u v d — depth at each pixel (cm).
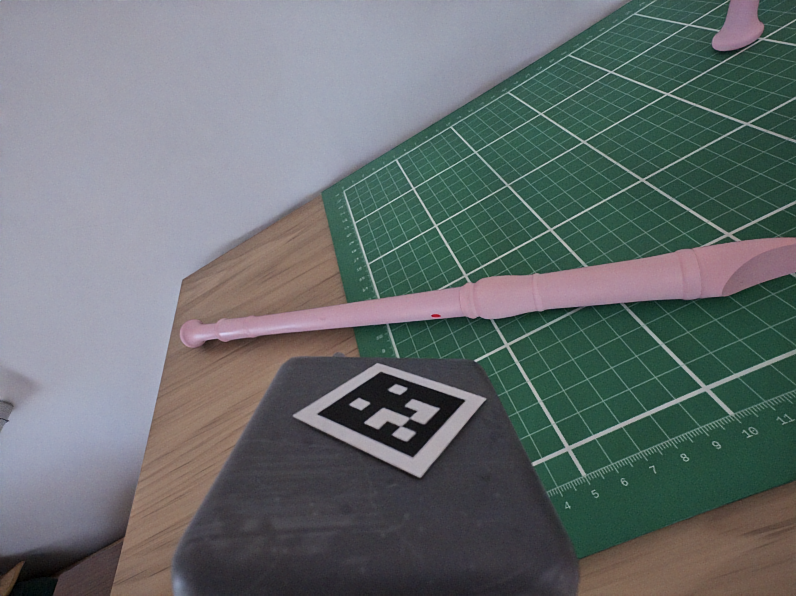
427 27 29.6
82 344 41.4
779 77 19.8
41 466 53.2
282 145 32.8
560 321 17.2
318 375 5.4
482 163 26.4
